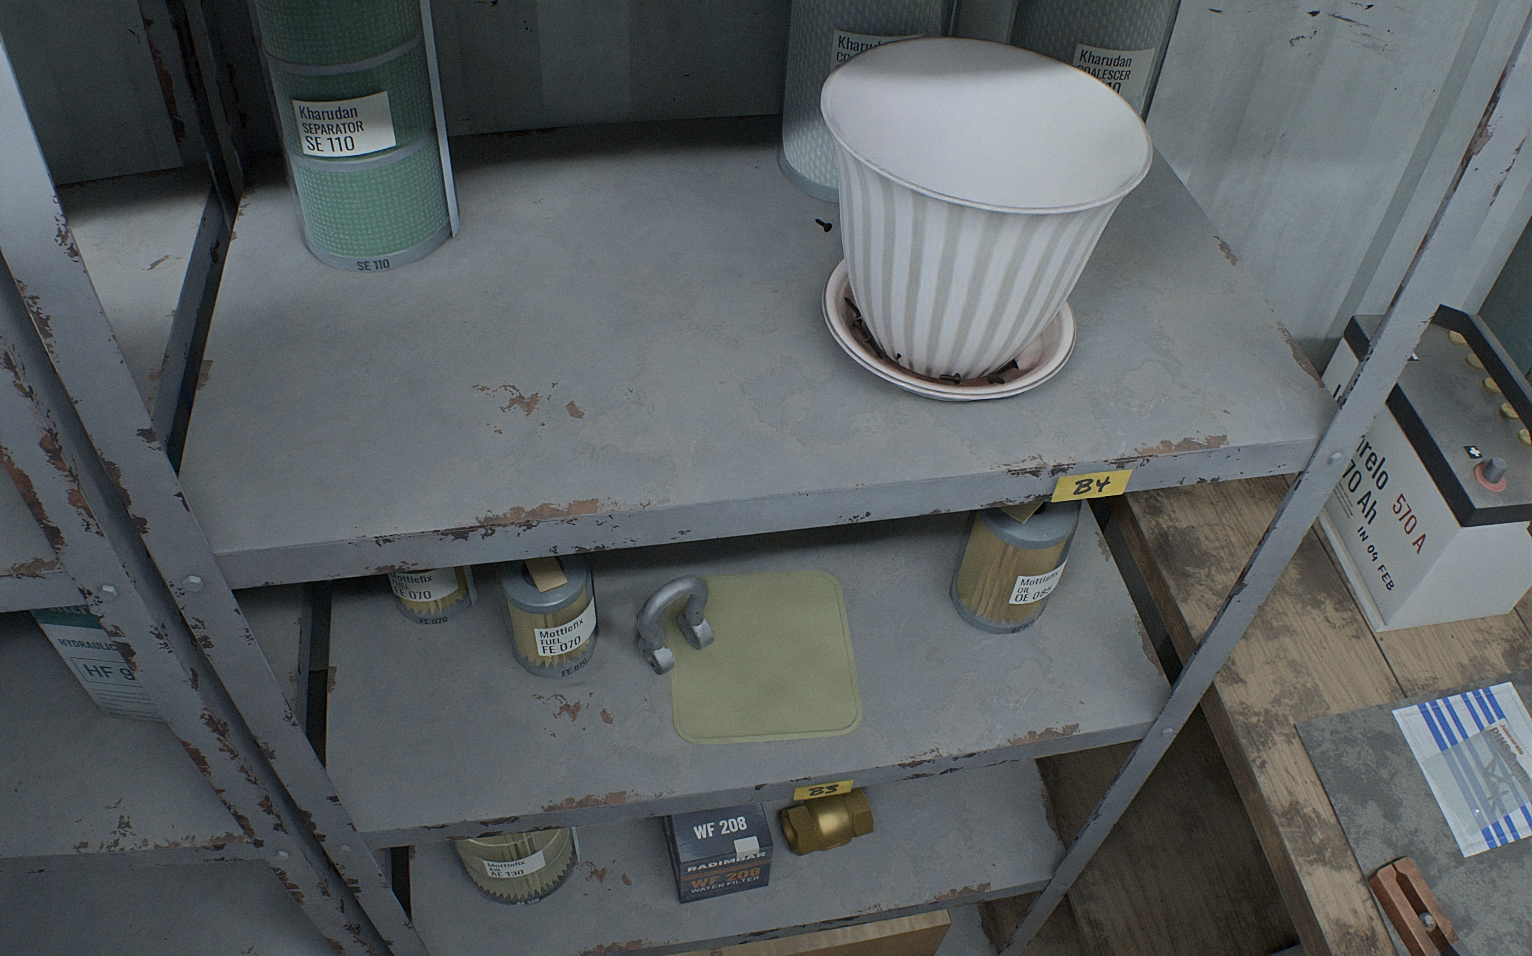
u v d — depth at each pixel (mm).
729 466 678
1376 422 1073
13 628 985
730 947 1432
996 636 1060
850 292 762
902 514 704
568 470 668
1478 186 573
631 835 1296
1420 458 1012
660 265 797
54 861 854
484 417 692
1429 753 990
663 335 749
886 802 1344
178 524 584
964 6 905
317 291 761
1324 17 999
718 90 961
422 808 911
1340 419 711
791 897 1259
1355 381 686
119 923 1162
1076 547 1136
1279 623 1087
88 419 516
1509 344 1273
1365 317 1096
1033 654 1049
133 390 510
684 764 956
